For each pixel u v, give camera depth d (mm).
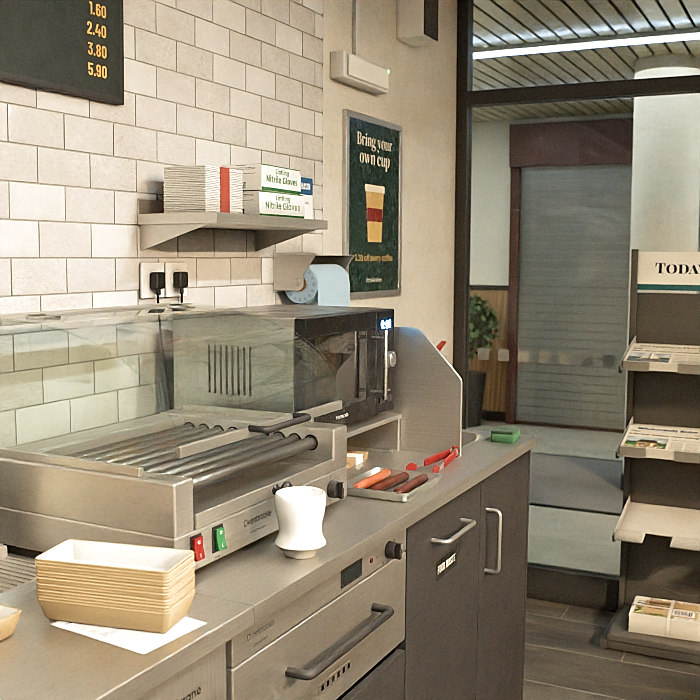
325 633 1615
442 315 3955
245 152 2552
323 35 2905
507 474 2521
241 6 2504
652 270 3625
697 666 3328
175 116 2275
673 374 3622
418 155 3645
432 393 2437
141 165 2170
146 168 2187
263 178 2316
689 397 3602
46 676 1132
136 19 2126
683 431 3485
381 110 3329
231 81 2477
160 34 2209
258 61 2586
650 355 3421
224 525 1545
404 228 3559
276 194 2379
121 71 2065
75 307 2002
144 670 1154
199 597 1406
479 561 2347
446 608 2150
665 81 3582
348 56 2958
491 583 2445
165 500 1428
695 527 3483
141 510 1452
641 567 3742
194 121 2343
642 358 3400
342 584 1661
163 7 2210
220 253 2472
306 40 2814
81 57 1951
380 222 3337
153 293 2220
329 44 2965
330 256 2896
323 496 1591
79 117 1985
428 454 2442
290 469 1872
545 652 3461
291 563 1567
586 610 3877
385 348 2307
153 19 2179
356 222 3169
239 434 1576
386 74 3207
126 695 1123
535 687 3175
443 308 3961
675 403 3628
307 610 1553
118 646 1224
